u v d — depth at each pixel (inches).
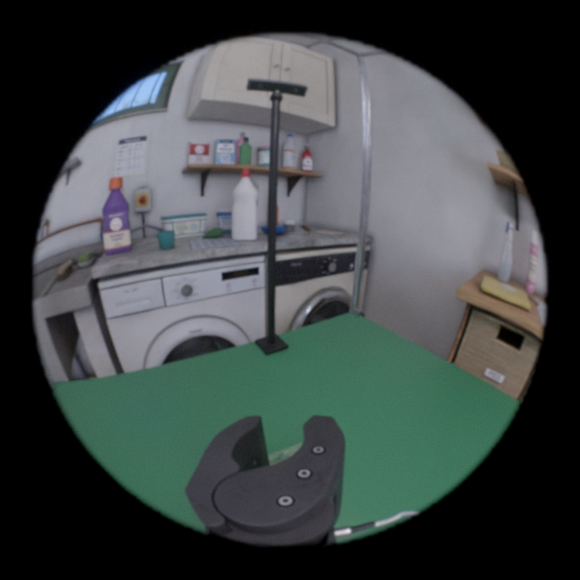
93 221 33.60
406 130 33.63
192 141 37.73
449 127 25.99
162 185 41.11
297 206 62.03
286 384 17.21
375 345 22.36
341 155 48.52
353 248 44.17
